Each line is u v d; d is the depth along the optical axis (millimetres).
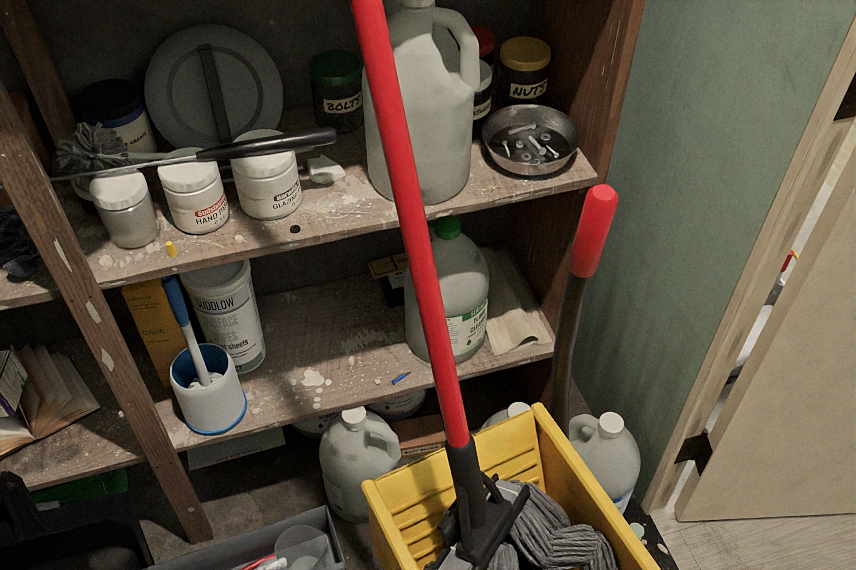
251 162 1067
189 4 1136
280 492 1672
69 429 1399
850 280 1077
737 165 1073
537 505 1069
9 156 865
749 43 995
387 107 642
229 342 1397
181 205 1068
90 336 1095
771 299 1848
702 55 1095
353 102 1224
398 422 1735
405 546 944
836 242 1019
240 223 1127
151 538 1604
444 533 927
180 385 1386
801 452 1428
